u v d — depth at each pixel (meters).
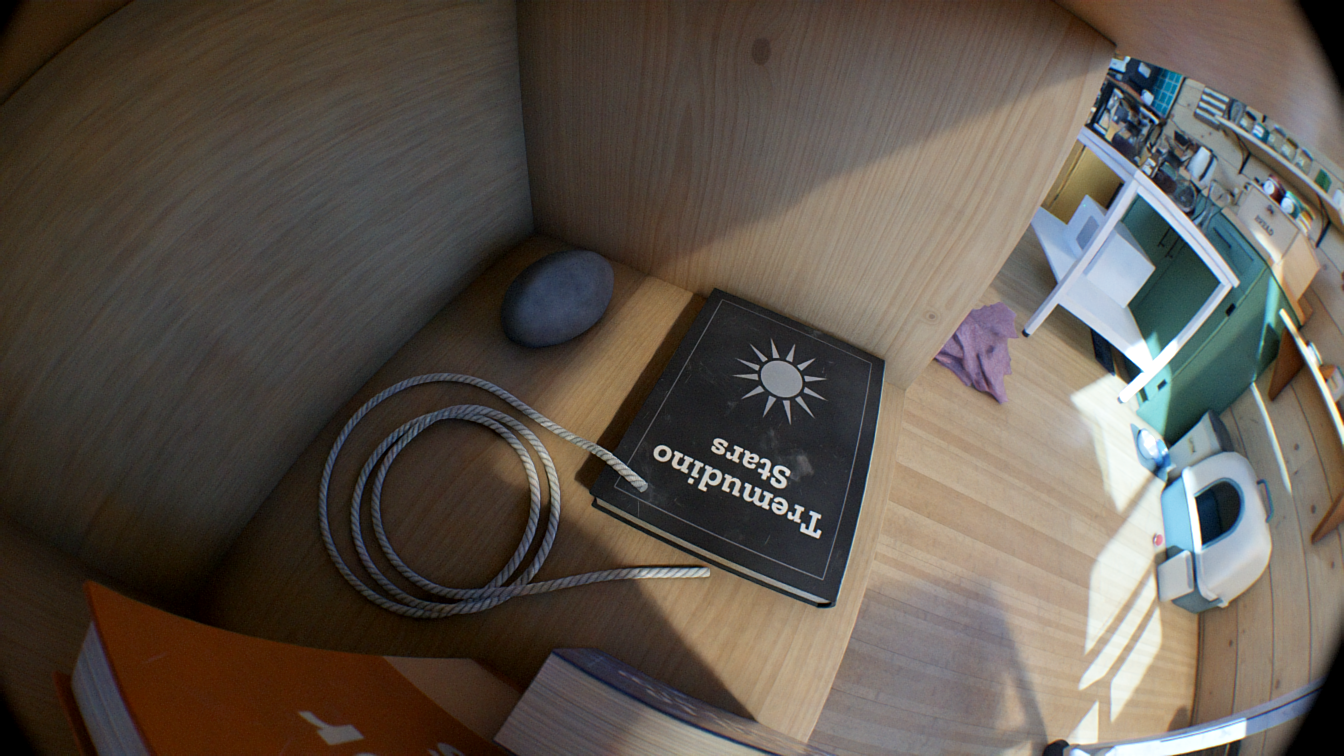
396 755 0.053
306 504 0.236
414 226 0.293
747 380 0.310
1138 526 0.667
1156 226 0.926
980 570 0.643
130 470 0.111
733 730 0.081
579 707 0.065
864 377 0.322
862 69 0.197
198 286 0.143
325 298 0.241
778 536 0.239
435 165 0.282
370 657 0.093
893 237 0.265
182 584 0.149
